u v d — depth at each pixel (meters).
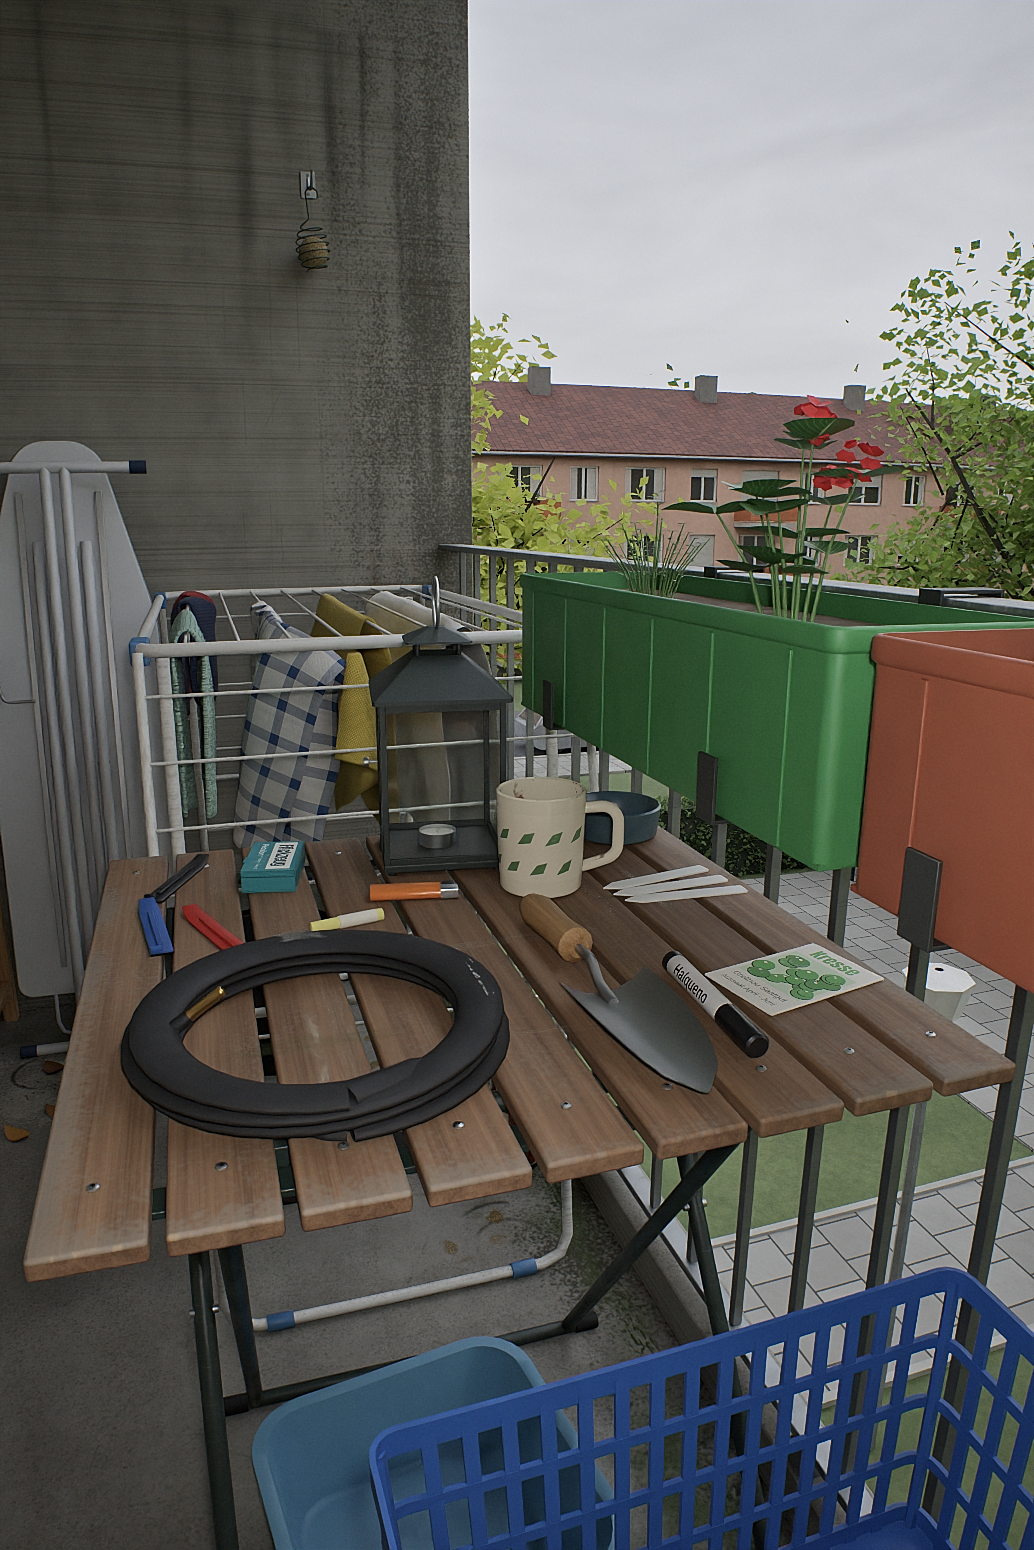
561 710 1.019
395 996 0.723
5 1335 1.284
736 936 0.826
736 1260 1.154
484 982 0.676
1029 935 0.445
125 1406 1.182
